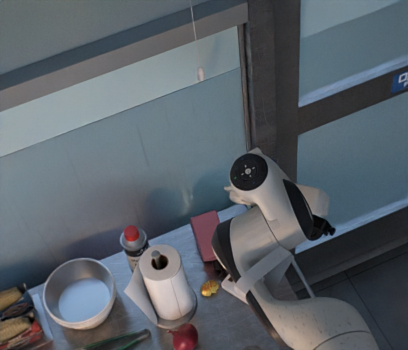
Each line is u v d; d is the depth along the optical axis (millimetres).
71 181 3280
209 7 1525
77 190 3025
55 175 3310
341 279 2859
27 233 3132
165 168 3274
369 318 2750
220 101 3488
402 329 2712
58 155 3379
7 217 3193
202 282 1970
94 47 1484
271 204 1170
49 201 3224
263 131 1903
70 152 3384
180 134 3387
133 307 1944
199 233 1947
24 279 2995
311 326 1033
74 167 3327
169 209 3137
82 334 1911
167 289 1754
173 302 1820
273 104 1831
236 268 1172
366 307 2778
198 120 3428
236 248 1184
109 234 3074
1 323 1818
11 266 2807
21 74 1457
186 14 1519
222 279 1970
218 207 3120
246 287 1142
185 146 3340
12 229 3152
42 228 2935
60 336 1913
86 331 1915
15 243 3106
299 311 1061
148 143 3372
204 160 3281
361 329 1020
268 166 1171
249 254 1185
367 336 1016
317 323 1029
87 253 3027
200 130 3390
